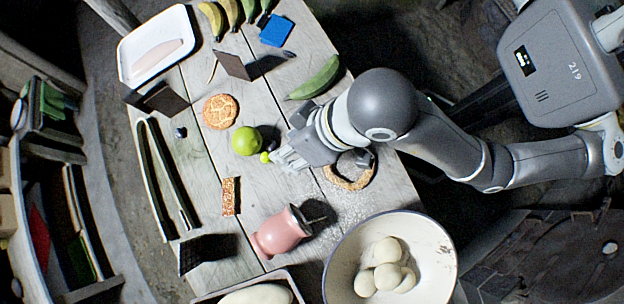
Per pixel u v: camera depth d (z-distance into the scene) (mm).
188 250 424
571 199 1109
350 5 1587
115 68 1433
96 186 1287
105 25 1497
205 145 550
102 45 1463
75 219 1038
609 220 524
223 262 504
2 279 793
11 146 600
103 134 1349
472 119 917
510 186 363
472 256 1205
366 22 1568
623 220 442
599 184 1049
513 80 466
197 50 583
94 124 1355
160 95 448
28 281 497
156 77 566
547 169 327
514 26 405
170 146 539
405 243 512
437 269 470
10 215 504
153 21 574
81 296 763
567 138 325
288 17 609
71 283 1128
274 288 456
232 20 572
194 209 519
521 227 1099
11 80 647
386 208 542
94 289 891
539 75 383
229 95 566
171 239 492
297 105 570
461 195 1409
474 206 1401
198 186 528
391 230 501
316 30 606
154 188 521
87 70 1421
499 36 1283
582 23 231
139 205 1295
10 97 680
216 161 540
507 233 1165
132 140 1357
